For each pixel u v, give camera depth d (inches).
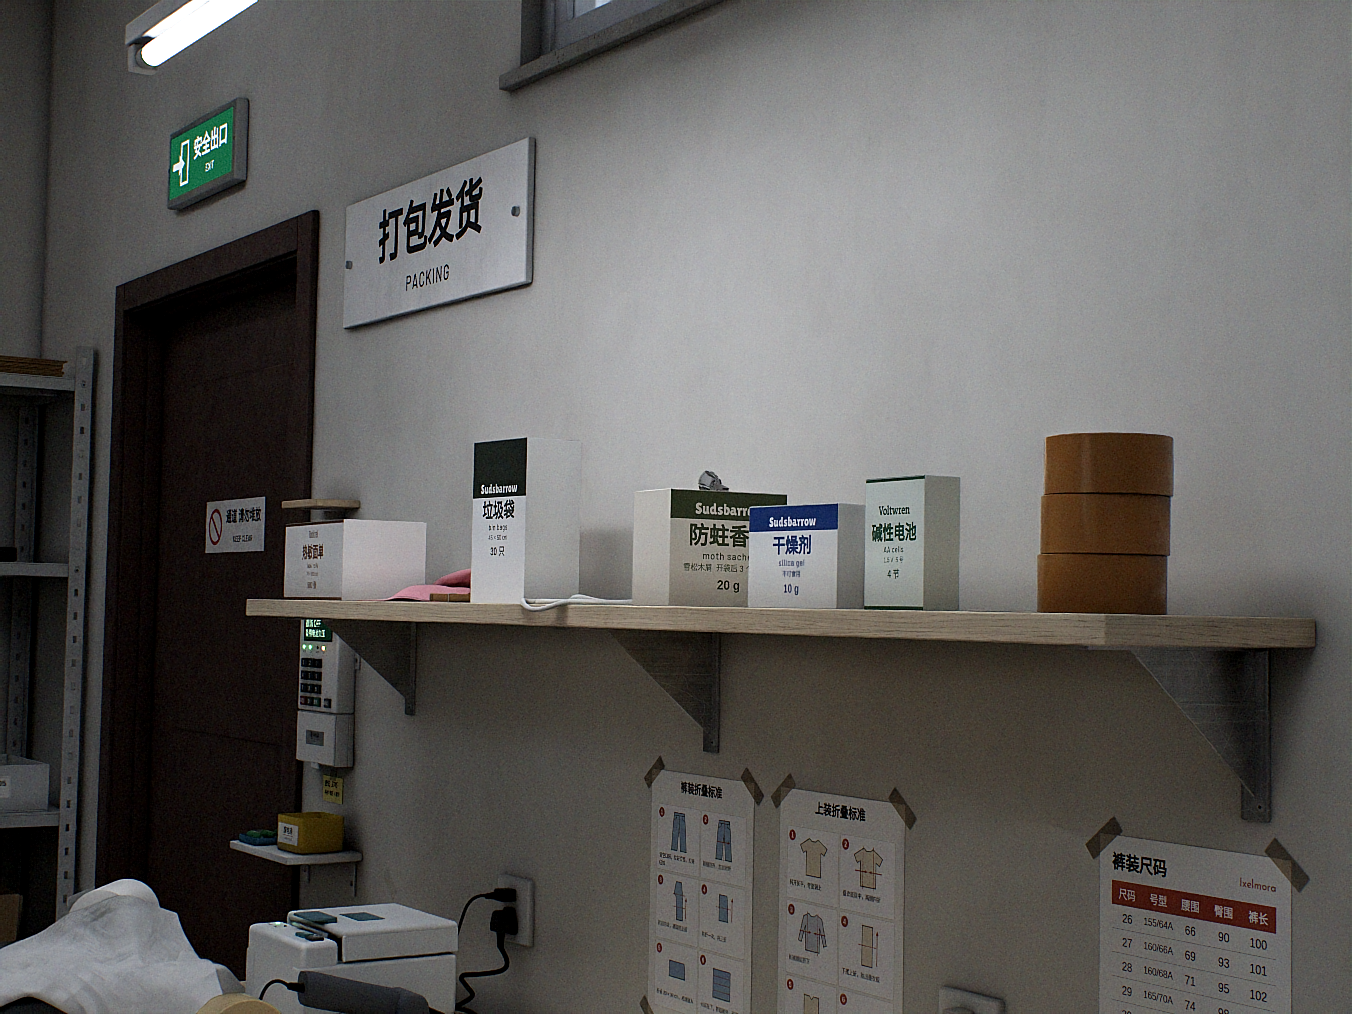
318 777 126.62
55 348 179.49
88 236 172.71
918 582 68.43
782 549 75.12
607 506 98.73
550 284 104.55
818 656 83.93
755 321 88.87
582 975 98.66
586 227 101.70
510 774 105.72
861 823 80.99
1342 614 61.91
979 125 77.00
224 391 150.87
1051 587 62.56
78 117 176.74
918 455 79.12
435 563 114.25
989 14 76.82
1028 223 74.46
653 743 94.25
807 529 74.04
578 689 100.26
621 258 98.70
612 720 97.42
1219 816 65.60
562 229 103.75
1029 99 74.73
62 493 175.68
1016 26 75.52
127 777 160.64
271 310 144.14
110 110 169.08
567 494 94.19
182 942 101.82
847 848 81.67
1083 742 70.88
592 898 98.21
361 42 126.24
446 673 112.46
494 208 109.15
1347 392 62.13
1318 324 63.18
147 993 95.82
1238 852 64.88
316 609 104.75
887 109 81.76
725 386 90.61
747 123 90.11
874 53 82.64
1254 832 64.37
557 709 101.91
